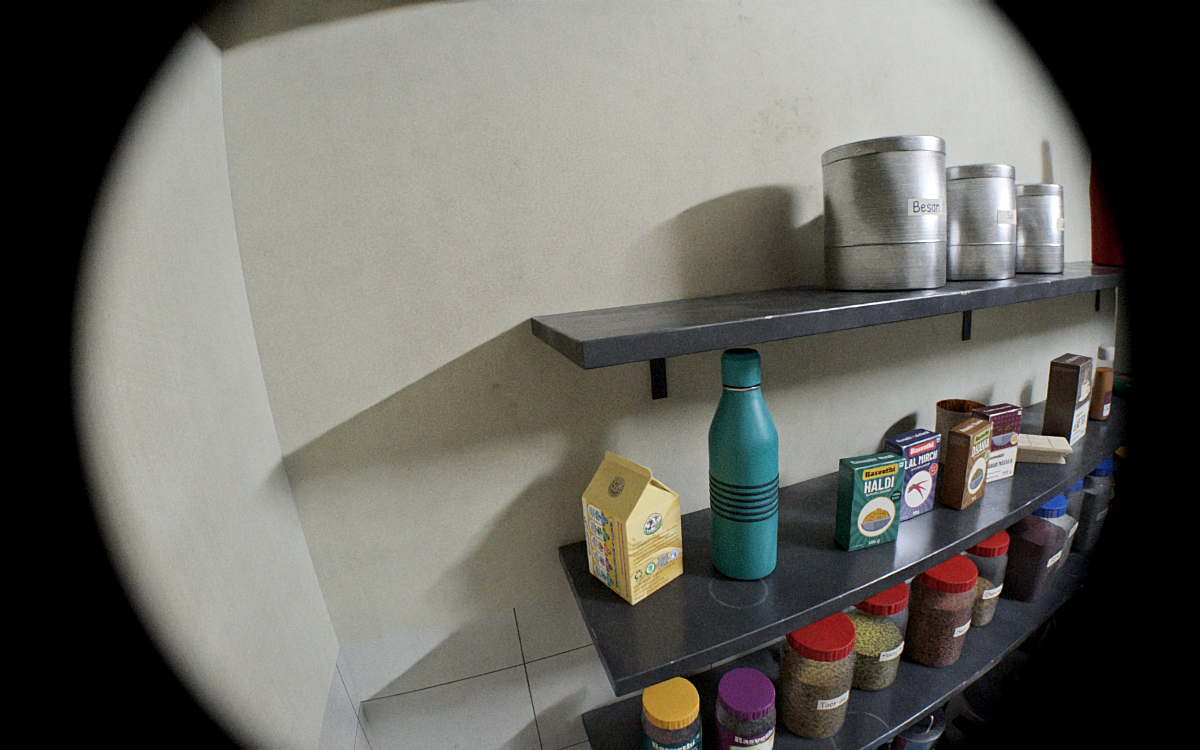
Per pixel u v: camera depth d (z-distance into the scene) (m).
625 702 0.687
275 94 0.431
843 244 0.519
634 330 0.362
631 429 0.618
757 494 0.483
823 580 0.493
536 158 0.524
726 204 0.606
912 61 0.666
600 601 0.500
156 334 0.291
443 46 0.473
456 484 0.558
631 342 0.343
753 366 0.475
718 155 0.591
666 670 0.408
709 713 0.651
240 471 0.390
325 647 0.498
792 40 0.596
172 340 0.311
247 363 0.439
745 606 0.470
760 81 0.591
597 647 0.446
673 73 0.554
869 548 0.536
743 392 0.480
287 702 0.370
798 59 0.603
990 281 0.532
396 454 0.531
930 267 0.480
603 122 0.539
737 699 0.545
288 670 0.392
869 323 0.411
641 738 0.621
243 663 0.318
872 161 0.472
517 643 0.620
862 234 0.496
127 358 0.254
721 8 0.558
